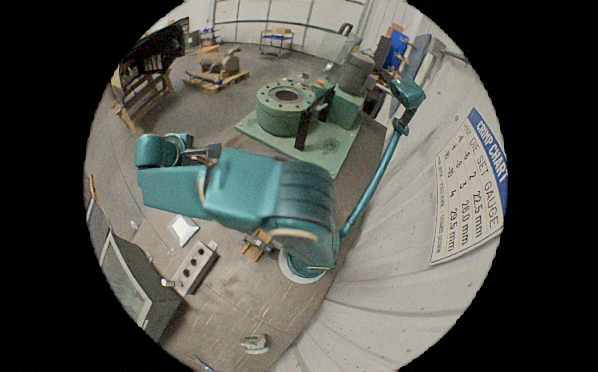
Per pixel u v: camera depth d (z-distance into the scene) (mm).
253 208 118
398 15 1595
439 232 187
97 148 1370
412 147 520
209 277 433
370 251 463
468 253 109
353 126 847
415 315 127
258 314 399
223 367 234
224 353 282
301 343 372
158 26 3531
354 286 403
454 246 135
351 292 395
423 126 463
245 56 3334
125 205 1169
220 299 402
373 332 187
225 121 1967
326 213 123
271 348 332
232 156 135
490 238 67
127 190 1261
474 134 147
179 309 336
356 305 319
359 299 330
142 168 143
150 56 1411
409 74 778
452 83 259
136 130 1700
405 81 300
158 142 156
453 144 223
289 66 3118
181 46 1268
